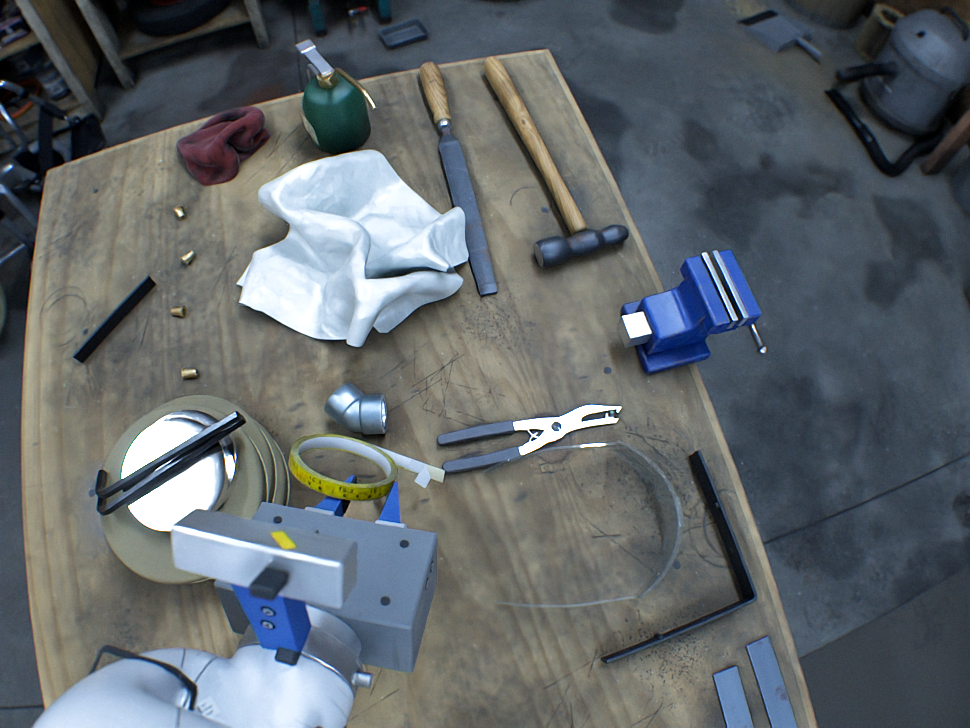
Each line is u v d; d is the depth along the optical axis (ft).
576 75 6.107
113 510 1.457
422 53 6.209
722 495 1.836
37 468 1.817
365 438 1.891
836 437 4.627
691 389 1.970
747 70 6.280
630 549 1.773
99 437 1.868
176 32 5.676
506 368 1.987
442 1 6.602
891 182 5.727
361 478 1.843
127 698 0.664
